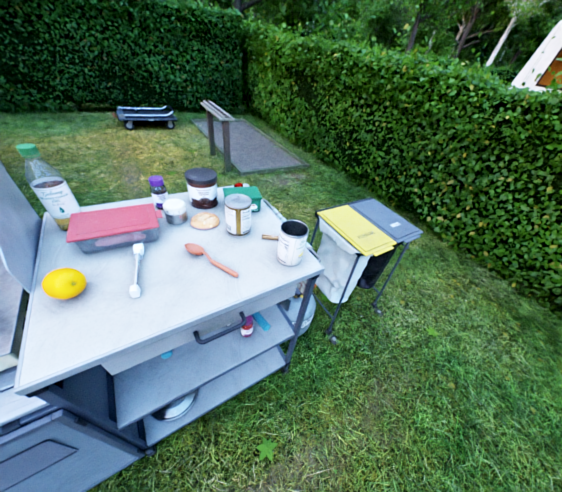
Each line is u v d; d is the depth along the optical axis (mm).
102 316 468
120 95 3521
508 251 1769
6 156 2330
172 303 511
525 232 1662
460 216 2000
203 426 981
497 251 1831
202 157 2966
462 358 1375
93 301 489
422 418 1114
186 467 878
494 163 1748
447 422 1121
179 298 523
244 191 796
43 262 543
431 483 948
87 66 3189
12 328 448
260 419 1026
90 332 442
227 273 596
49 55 2973
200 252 612
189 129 3689
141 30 3207
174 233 680
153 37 3315
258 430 995
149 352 486
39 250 566
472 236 1959
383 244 1016
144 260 589
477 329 1561
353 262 1075
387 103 2236
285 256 623
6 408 419
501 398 1243
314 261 675
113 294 507
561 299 1629
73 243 598
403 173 2339
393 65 2077
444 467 992
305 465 935
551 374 1390
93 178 2261
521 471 1002
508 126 1628
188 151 3057
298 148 3738
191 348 812
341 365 1253
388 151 2424
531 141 1495
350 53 2432
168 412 890
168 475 861
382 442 1027
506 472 992
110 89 3444
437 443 1034
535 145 1544
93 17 2942
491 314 1679
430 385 1233
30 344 412
